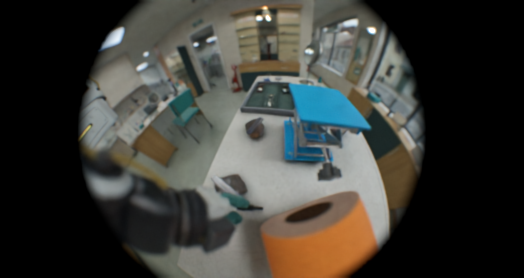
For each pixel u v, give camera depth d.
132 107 1.479
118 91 0.956
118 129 0.978
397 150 0.320
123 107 1.203
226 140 0.316
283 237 0.053
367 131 0.834
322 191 0.166
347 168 0.182
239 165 0.250
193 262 0.075
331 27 1.339
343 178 0.169
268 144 0.284
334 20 1.048
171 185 0.968
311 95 0.160
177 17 0.903
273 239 0.058
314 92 0.169
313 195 0.166
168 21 0.867
